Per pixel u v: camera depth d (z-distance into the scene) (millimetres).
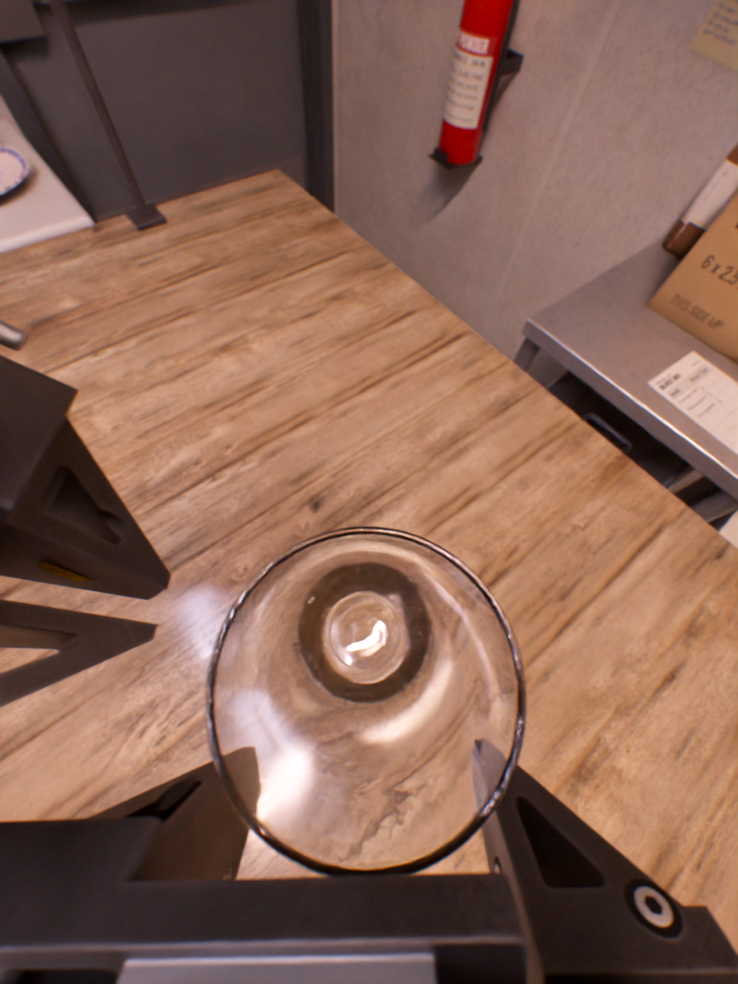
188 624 432
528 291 1324
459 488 535
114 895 54
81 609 431
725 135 796
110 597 439
